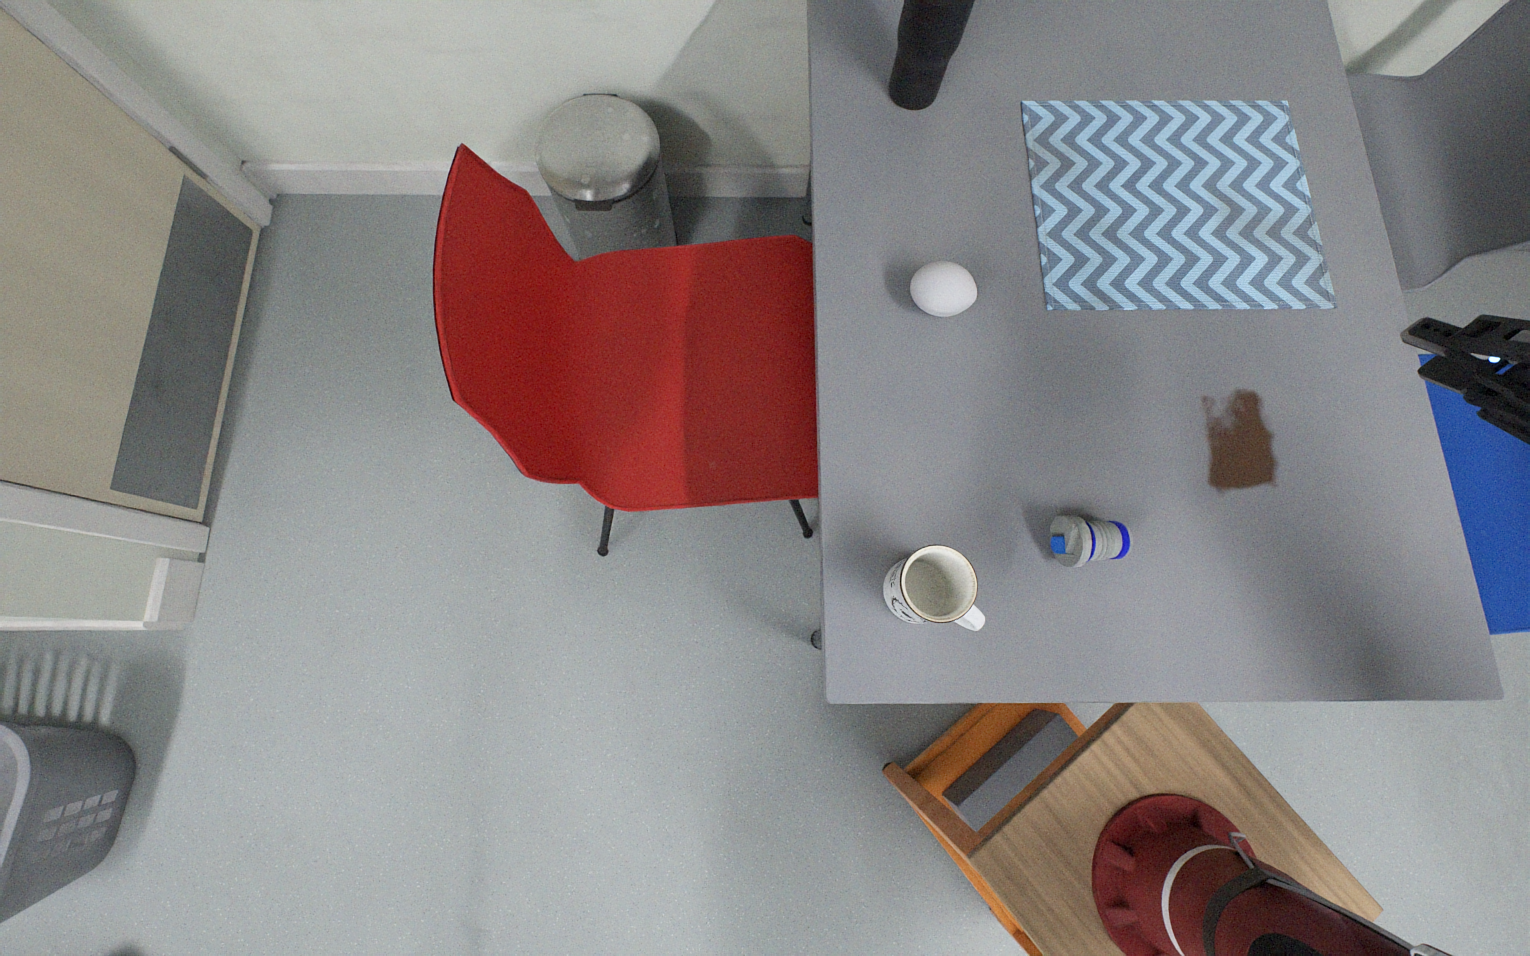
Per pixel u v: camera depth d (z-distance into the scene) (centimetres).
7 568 107.6
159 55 128.8
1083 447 76.8
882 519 74.5
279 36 124.9
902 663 70.8
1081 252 82.5
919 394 78.1
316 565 144.6
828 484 75.3
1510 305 163.9
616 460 103.3
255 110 142.2
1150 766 82.9
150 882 129.6
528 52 128.4
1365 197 85.4
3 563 107.0
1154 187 84.9
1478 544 103.3
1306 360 79.8
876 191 84.5
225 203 151.9
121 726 136.3
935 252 82.6
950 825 91.5
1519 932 131.1
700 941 128.6
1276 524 75.0
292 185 163.3
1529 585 100.2
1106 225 83.5
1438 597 73.3
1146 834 79.4
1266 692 70.6
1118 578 73.3
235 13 120.3
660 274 110.8
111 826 129.5
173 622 138.4
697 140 151.1
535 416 91.8
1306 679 71.0
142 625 131.4
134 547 129.7
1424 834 135.1
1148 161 85.8
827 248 82.5
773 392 107.4
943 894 131.2
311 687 138.6
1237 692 70.6
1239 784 82.6
